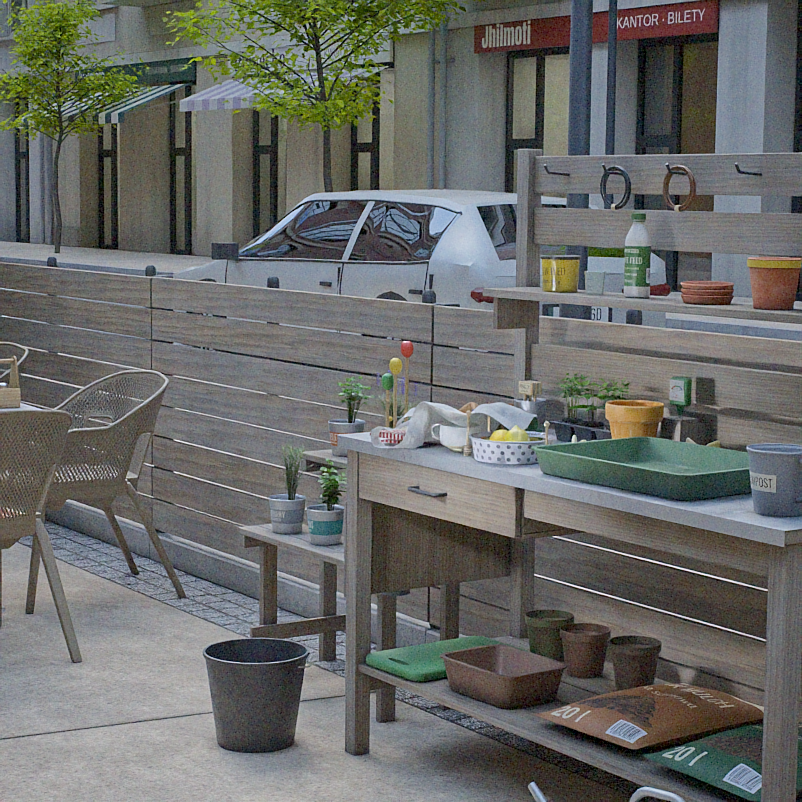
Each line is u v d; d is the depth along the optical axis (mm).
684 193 4650
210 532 7178
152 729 5224
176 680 5746
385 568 5058
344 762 4943
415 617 6038
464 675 4650
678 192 4667
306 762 4939
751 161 4452
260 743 5008
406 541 5089
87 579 7208
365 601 4971
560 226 5061
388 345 6087
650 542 3995
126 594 6951
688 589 4956
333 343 6367
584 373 5010
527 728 4398
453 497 4558
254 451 6858
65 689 5629
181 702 5501
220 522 7106
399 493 4754
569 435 4835
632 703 4341
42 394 8454
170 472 7444
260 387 6797
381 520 5035
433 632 5945
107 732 5190
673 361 4716
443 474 4588
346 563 4981
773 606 3673
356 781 4785
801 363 4574
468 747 5089
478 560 5233
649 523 3994
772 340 4651
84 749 5031
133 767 4880
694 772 3961
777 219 4391
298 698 5069
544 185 5108
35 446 6208
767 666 3696
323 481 5537
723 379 4570
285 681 4997
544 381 5417
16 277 8627
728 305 4417
